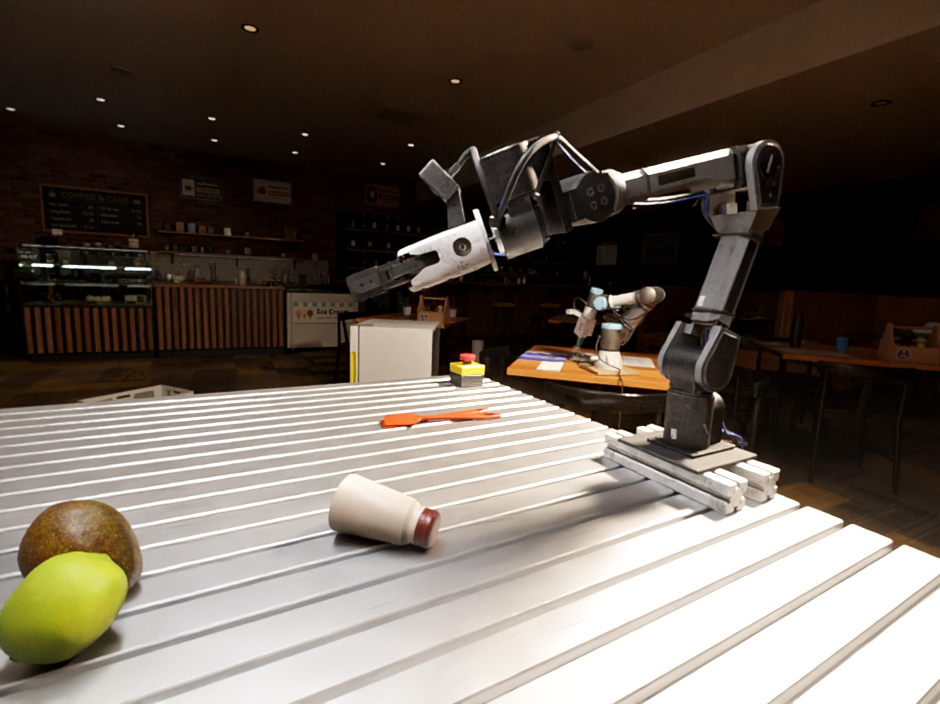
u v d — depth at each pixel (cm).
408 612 40.2
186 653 34.4
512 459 74.0
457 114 537.7
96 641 35.1
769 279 723.3
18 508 53.4
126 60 431.8
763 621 40.9
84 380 452.4
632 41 359.4
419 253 50.7
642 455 69.7
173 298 568.8
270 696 31.2
